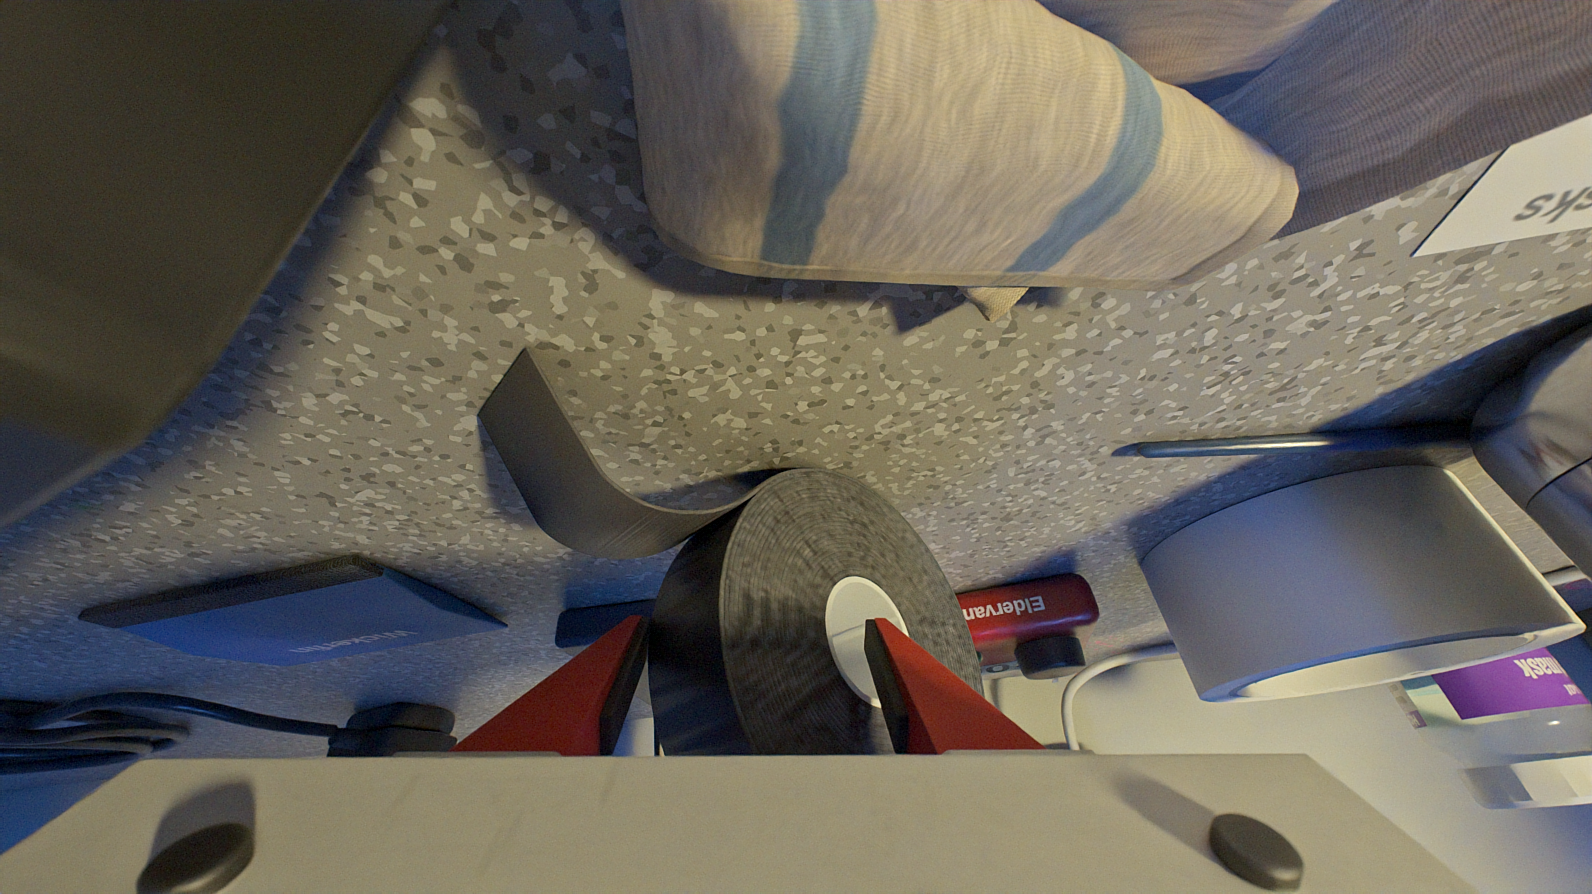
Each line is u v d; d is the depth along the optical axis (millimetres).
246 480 133
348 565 165
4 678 226
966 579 230
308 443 124
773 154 57
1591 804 339
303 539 158
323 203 81
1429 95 65
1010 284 91
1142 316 115
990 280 89
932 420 138
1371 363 135
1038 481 168
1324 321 121
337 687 276
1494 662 218
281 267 89
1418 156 68
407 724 305
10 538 144
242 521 147
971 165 61
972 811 51
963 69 52
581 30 67
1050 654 225
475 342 105
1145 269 87
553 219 86
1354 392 144
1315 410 149
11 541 146
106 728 264
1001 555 213
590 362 112
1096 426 146
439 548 169
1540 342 134
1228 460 168
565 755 77
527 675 288
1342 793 55
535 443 111
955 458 153
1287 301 115
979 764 57
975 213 69
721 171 62
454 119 74
